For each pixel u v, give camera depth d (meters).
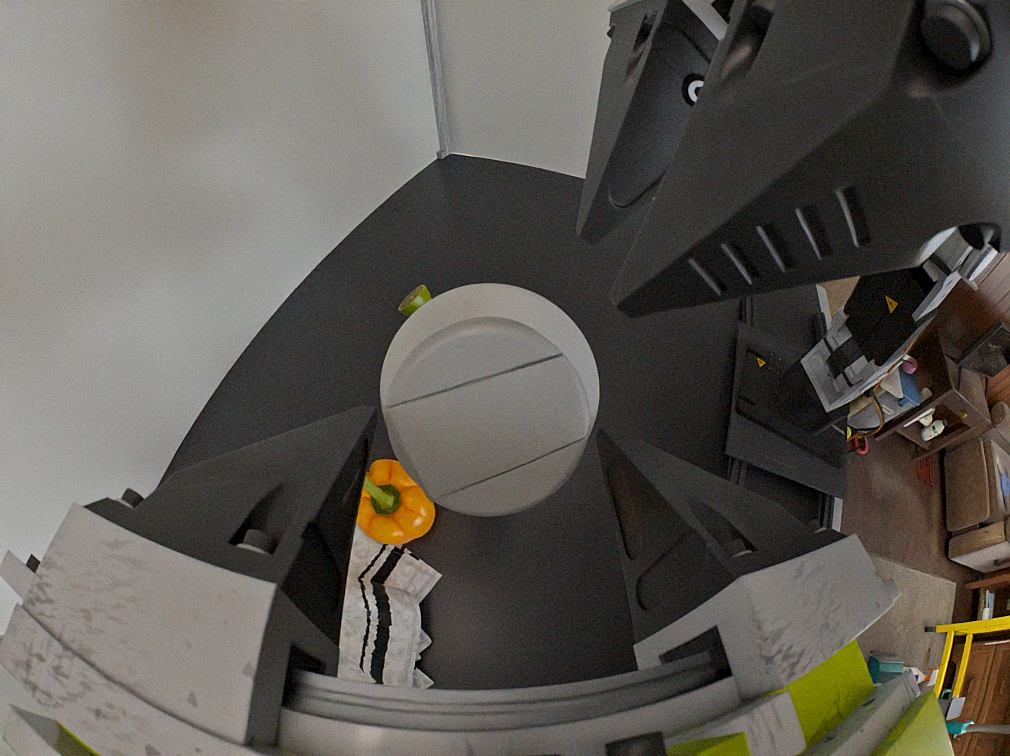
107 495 0.282
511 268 0.577
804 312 0.530
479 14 0.480
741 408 0.398
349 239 0.638
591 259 0.587
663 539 0.065
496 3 0.450
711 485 0.074
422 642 0.291
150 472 0.362
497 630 0.313
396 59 0.516
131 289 0.281
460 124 0.733
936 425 0.960
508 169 0.755
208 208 0.351
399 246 0.617
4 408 0.120
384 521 0.304
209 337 0.431
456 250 0.604
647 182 0.075
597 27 0.435
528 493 0.072
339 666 0.272
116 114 0.164
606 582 0.337
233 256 0.425
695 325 0.512
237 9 0.213
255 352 0.504
